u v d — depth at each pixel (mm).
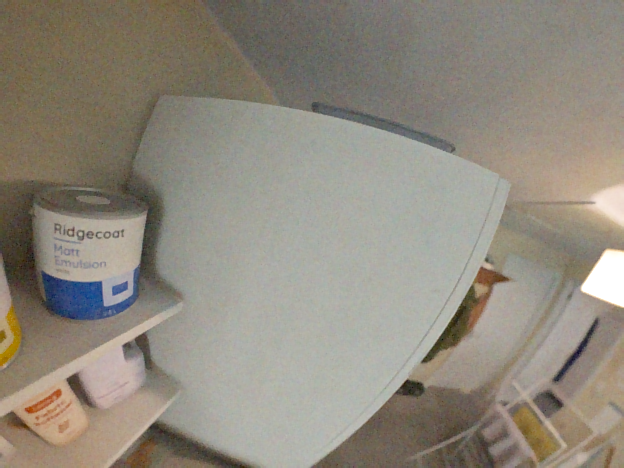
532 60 180
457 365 1929
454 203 247
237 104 268
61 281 127
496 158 577
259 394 315
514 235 1681
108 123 224
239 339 303
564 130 279
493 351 1867
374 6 206
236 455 372
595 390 609
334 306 278
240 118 269
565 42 112
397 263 263
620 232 469
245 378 313
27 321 92
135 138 288
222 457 388
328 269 274
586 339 1466
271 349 298
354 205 262
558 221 825
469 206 244
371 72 402
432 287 260
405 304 266
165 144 288
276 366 301
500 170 649
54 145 153
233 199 281
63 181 187
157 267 311
